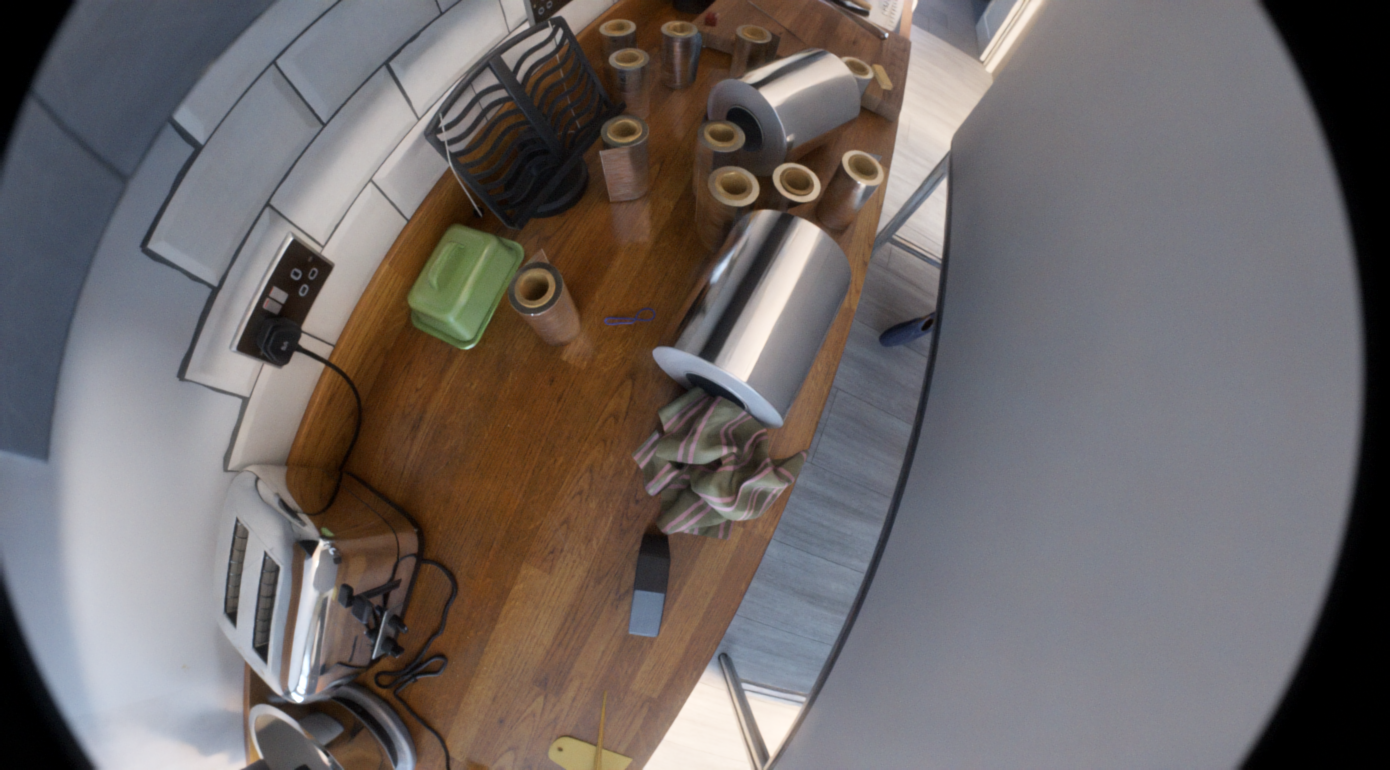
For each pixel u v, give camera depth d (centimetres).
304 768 19.4
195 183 16.8
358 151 34.1
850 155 49.5
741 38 56.3
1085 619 20.5
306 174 29.0
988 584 36.8
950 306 73.8
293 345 33.4
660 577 35.8
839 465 140.6
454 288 48.9
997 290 57.7
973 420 54.7
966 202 76.3
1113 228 30.4
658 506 50.1
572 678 44.0
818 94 49.0
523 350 54.6
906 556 57.3
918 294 158.2
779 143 51.2
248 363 30.1
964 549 44.6
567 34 42.7
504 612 46.0
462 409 52.4
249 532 25.8
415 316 54.1
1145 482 20.0
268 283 29.2
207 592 25.6
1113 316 29.6
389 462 50.2
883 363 150.2
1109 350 29.6
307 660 24.3
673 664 45.0
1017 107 56.4
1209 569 9.0
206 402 25.6
